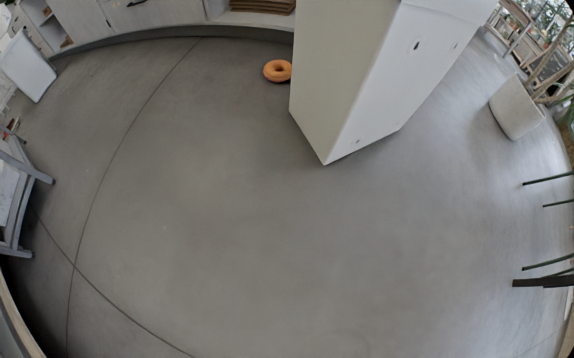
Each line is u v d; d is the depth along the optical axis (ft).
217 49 2.254
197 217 1.525
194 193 1.592
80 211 1.507
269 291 1.341
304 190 1.602
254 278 1.374
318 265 1.406
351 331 1.211
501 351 0.772
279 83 1.996
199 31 2.333
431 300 1.243
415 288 1.299
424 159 1.706
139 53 2.389
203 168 1.667
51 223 1.431
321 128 1.385
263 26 1.951
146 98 1.987
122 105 1.977
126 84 2.119
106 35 2.217
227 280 1.365
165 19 1.940
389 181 1.627
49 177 1.499
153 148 1.743
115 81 2.175
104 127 1.871
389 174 1.649
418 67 0.798
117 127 1.857
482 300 1.149
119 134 1.821
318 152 1.633
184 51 2.284
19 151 1.276
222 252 1.437
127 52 2.457
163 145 1.752
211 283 1.353
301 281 1.366
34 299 1.005
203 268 1.391
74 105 2.096
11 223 0.907
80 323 1.068
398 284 1.324
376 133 1.533
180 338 1.173
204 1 1.697
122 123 1.873
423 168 1.672
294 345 1.186
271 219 1.525
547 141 2.068
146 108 1.929
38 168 1.705
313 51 0.985
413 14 0.436
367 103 0.959
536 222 1.364
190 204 1.561
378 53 0.607
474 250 1.362
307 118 1.529
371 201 1.568
